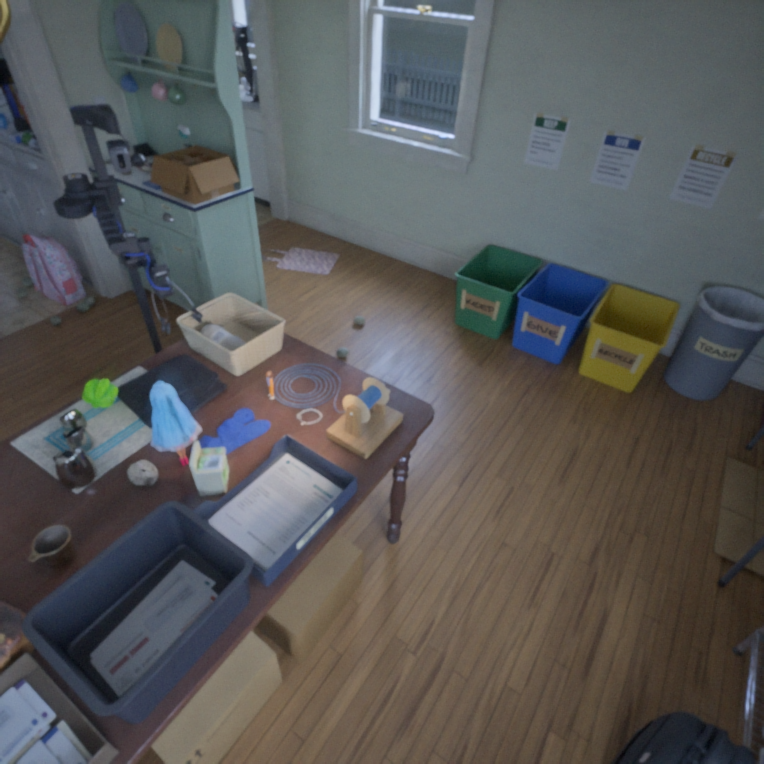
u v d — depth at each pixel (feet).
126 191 9.167
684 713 4.426
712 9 7.347
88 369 9.144
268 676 4.967
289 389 5.321
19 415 8.182
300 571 3.817
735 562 6.686
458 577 6.403
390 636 5.803
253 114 13.385
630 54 8.170
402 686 5.410
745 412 9.136
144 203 9.112
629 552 6.803
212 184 8.263
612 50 8.277
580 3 8.191
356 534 6.806
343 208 13.374
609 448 8.274
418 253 12.670
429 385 9.276
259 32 11.749
